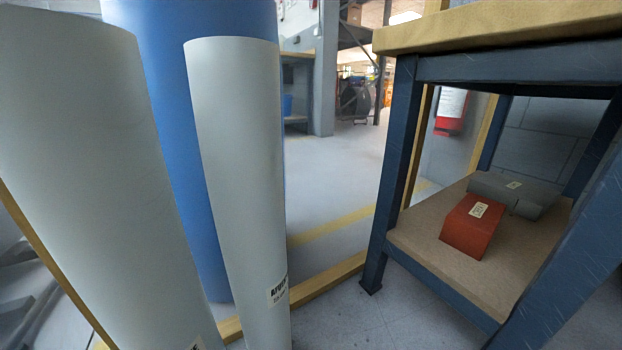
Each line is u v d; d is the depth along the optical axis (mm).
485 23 200
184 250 170
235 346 422
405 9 4914
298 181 1254
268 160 187
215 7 285
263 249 216
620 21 132
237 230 199
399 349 413
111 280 118
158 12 261
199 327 188
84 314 247
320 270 631
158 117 313
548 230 440
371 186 1189
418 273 396
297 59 2090
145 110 124
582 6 140
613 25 140
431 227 469
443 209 542
